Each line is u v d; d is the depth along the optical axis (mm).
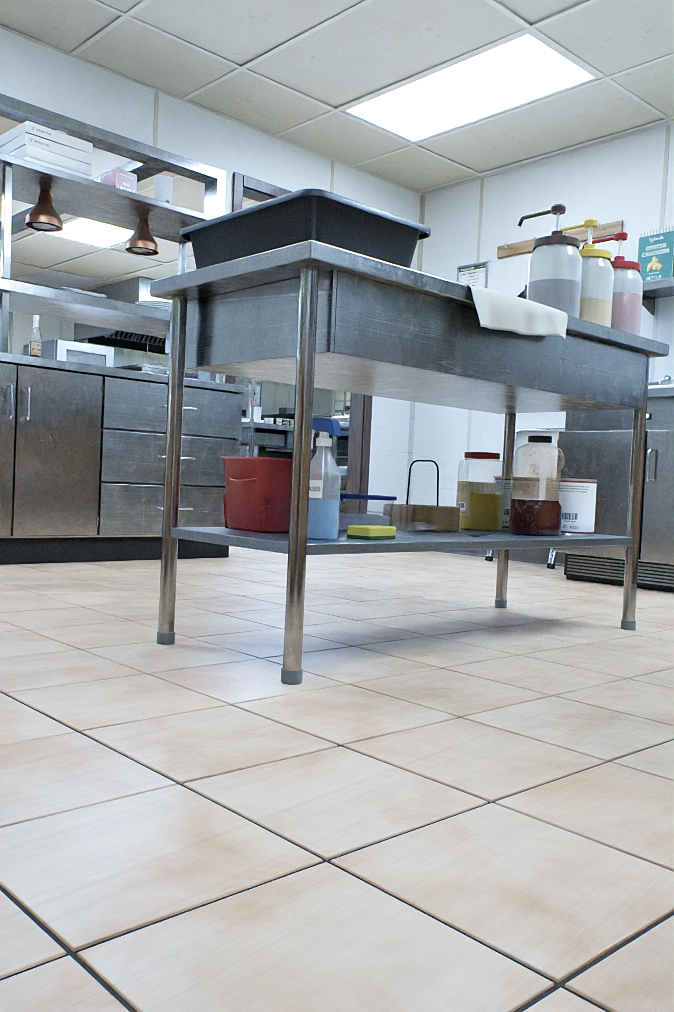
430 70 4134
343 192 5399
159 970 761
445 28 3770
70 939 804
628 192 4791
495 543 2287
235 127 4832
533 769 1346
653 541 3887
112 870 943
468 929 853
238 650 2158
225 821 1088
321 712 1615
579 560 4255
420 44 3916
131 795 1168
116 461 4088
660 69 4055
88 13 3803
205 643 2230
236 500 2200
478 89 4330
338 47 3976
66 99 4174
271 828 1073
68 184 4046
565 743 1493
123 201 4253
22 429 3778
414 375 2152
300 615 1826
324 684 1840
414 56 4028
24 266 8544
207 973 759
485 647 2355
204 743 1399
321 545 1869
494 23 3711
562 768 1359
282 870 960
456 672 2022
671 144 4618
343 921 857
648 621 2994
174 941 808
